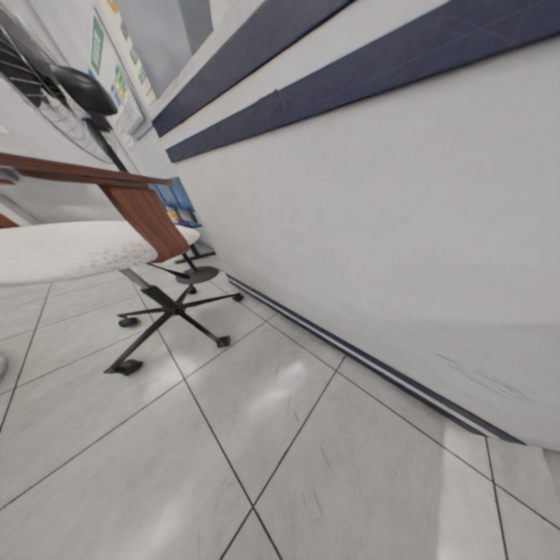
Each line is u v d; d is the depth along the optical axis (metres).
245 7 0.164
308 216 0.285
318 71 0.158
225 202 0.434
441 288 0.218
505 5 0.092
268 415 0.410
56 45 0.996
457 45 0.108
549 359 0.191
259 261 0.536
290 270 0.444
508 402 0.266
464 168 0.141
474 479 0.321
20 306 0.790
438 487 0.312
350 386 0.474
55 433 0.376
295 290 0.502
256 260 0.546
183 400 0.438
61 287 0.950
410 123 0.144
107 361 0.537
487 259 0.170
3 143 1.052
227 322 0.705
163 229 0.268
